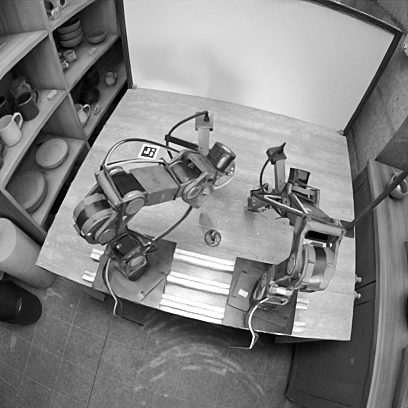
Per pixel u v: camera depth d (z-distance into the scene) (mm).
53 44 849
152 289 728
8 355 1147
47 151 1279
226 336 1345
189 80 1124
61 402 1063
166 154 1015
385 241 791
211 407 1136
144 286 727
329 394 761
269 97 1103
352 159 1244
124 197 436
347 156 1074
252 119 1137
